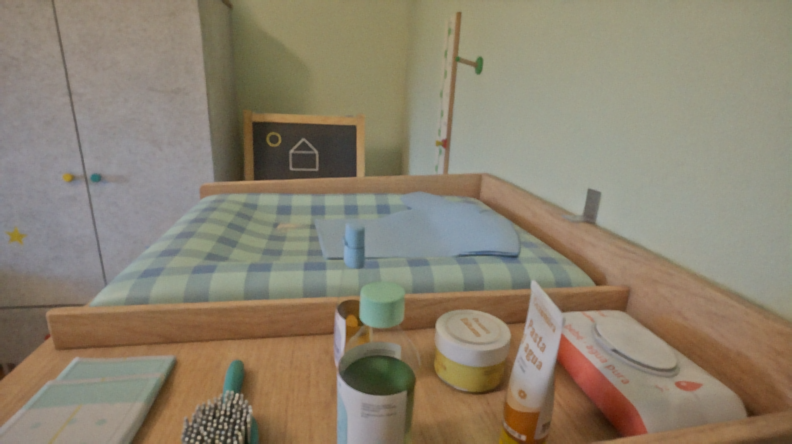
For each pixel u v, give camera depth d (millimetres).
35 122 1410
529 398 294
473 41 1167
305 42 1979
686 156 486
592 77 654
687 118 484
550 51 773
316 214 842
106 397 345
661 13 520
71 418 322
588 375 377
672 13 503
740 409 336
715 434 245
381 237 735
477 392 393
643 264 511
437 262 558
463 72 1252
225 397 327
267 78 1999
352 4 1965
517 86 906
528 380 294
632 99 569
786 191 381
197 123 1500
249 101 2016
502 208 914
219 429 297
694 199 476
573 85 703
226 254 589
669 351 377
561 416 368
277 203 850
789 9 377
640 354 370
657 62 526
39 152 1440
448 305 491
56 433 308
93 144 1462
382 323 255
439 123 1485
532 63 840
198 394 373
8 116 1390
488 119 1066
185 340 446
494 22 1024
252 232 706
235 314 447
